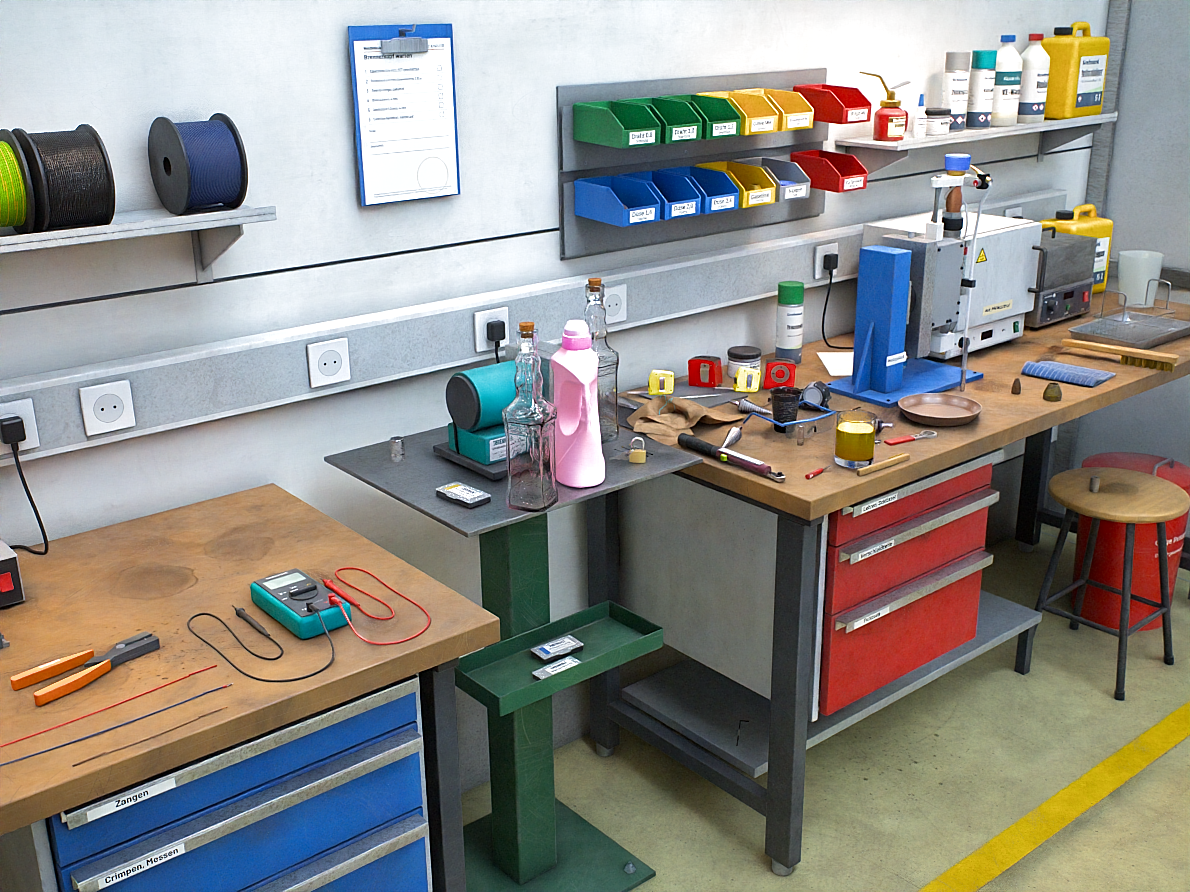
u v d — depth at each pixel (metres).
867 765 3.083
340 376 2.427
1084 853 2.763
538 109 2.643
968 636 2.884
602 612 2.605
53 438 2.116
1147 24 3.857
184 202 2.077
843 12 3.163
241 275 2.326
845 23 3.178
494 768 2.634
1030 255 3.222
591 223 2.786
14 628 1.882
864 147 3.196
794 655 2.511
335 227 2.410
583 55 2.683
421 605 1.935
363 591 1.976
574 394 2.226
